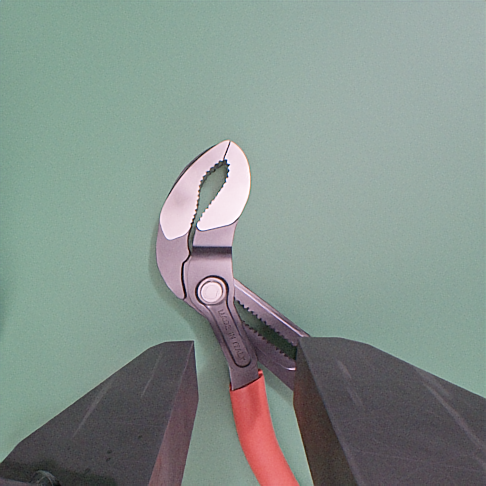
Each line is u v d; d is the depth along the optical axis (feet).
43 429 0.243
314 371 0.238
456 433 0.166
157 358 0.316
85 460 0.201
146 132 0.419
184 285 0.438
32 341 0.612
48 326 0.586
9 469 0.208
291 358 0.427
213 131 0.392
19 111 0.471
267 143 0.377
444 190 0.340
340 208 0.373
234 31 0.357
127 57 0.400
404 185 0.349
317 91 0.348
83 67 0.421
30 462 0.210
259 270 0.425
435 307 0.374
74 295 0.543
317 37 0.337
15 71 0.455
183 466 0.273
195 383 0.345
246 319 0.453
